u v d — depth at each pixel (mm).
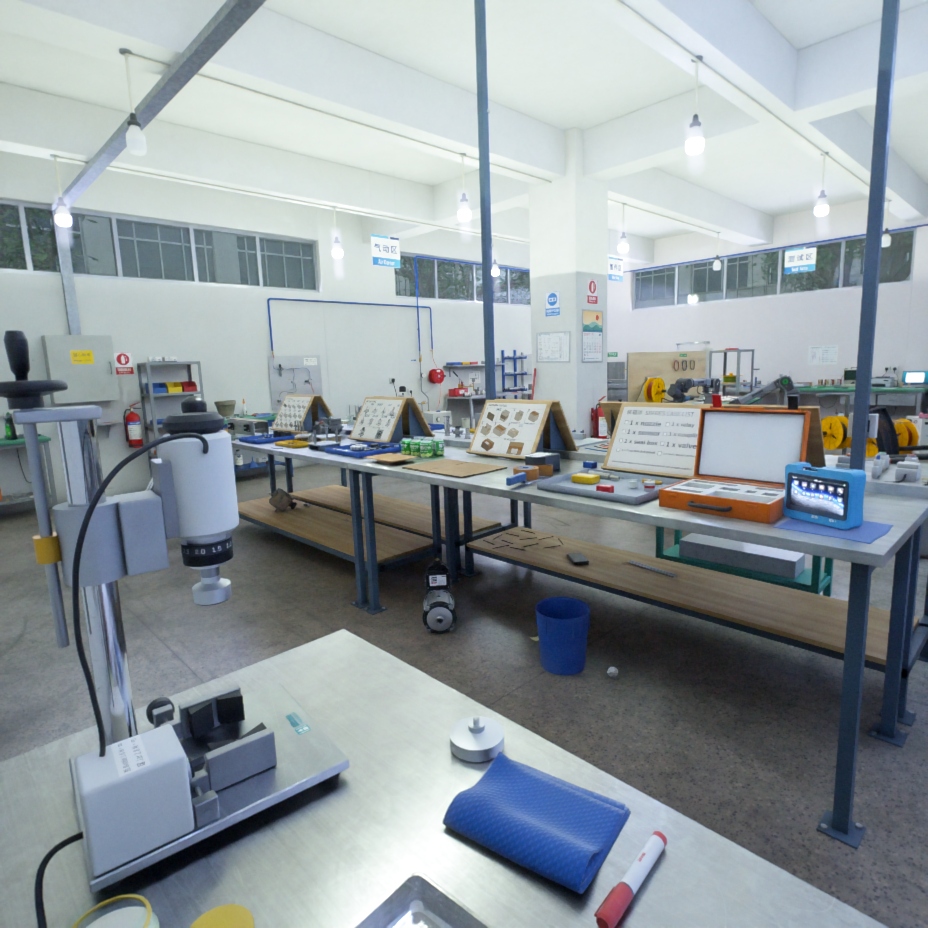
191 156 5416
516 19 3876
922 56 3895
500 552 3518
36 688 2581
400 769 802
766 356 10091
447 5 3698
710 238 10496
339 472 7723
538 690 2424
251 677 1058
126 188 6464
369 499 3172
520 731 875
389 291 9025
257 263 7653
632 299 11835
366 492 3156
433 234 9524
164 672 2680
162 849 650
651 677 2492
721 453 2087
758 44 3914
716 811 1746
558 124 5616
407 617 3176
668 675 2503
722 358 10631
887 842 1614
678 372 7335
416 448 3240
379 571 3419
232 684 1036
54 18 2984
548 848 631
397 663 1089
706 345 10808
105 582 673
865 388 2065
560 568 3210
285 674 1064
